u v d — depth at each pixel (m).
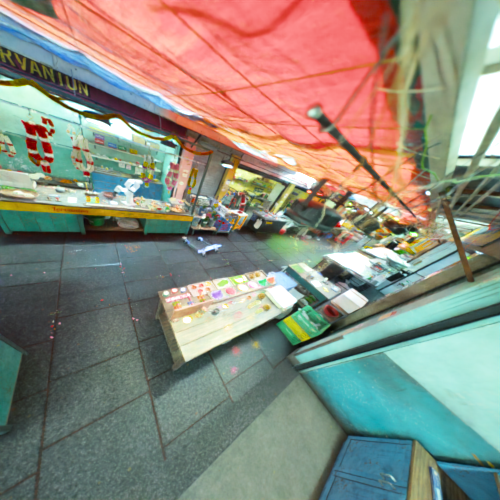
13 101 2.788
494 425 1.024
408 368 1.300
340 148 1.052
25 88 2.746
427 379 1.226
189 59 0.611
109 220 3.283
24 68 1.963
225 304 1.804
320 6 0.305
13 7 0.847
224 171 4.436
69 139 3.423
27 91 2.776
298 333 2.398
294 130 0.995
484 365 1.029
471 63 0.316
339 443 1.638
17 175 2.232
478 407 1.063
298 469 1.395
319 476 1.403
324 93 0.560
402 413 1.357
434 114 0.463
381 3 0.279
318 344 1.872
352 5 0.291
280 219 5.757
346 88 0.508
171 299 1.619
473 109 0.544
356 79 0.466
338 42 0.373
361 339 1.527
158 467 1.171
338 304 2.540
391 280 2.295
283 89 0.629
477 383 1.056
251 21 0.376
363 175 1.663
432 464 1.172
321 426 1.705
